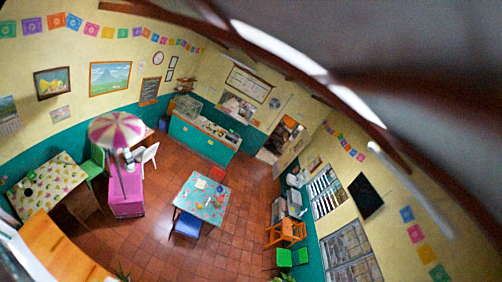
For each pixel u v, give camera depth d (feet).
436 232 2.009
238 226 8.943
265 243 8.822
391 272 2.622
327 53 2.082
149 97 8.461
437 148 1.428
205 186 7.379
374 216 4.750
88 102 3.768
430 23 0.300
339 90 4.145
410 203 3.478
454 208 1.756
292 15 1.383
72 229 2.656
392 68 1.082
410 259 2.329
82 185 4.271
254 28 2.761
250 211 10.592
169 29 6.101
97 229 3.640
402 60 0.835
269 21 1.958
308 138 12.976
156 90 8.819
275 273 7.131
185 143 11.621
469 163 0.698
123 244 4.104
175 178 9.075
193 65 11.744
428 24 0.319
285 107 13.911
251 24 2.539
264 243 8.785
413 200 3.410
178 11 3.324
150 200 6.771
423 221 2.648
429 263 1.661
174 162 10.068
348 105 3.163
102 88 4.244
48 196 1.711
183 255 5.578
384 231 3.918
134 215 5.265
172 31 6.446
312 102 13.314
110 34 3.016
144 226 5.476
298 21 1.532
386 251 3.330
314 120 14.220
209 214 6.190
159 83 8.674
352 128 9.267
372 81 1.388
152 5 2.670
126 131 3.164
